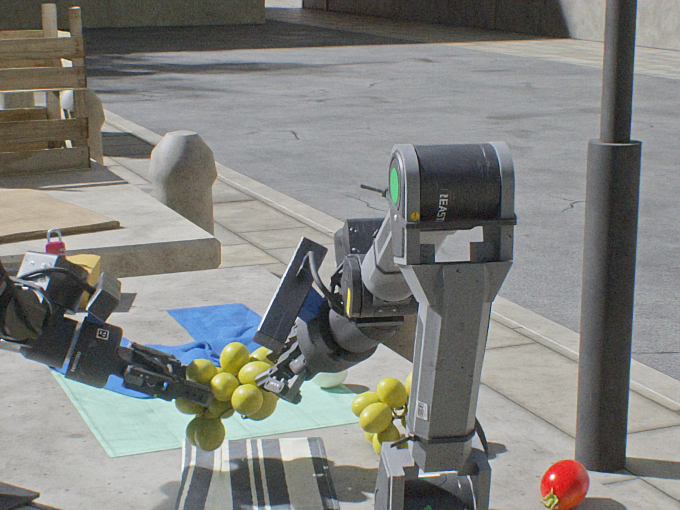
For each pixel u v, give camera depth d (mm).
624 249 3542
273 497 1511
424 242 1107
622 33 3438
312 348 1362
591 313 3602
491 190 980
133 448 1659
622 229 3528
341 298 1339
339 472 1586
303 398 1841
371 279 1205
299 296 1344
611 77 3471
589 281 3591
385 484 1077
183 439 1675
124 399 1837
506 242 989
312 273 1289
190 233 2896
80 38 3630
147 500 1506
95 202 3244
